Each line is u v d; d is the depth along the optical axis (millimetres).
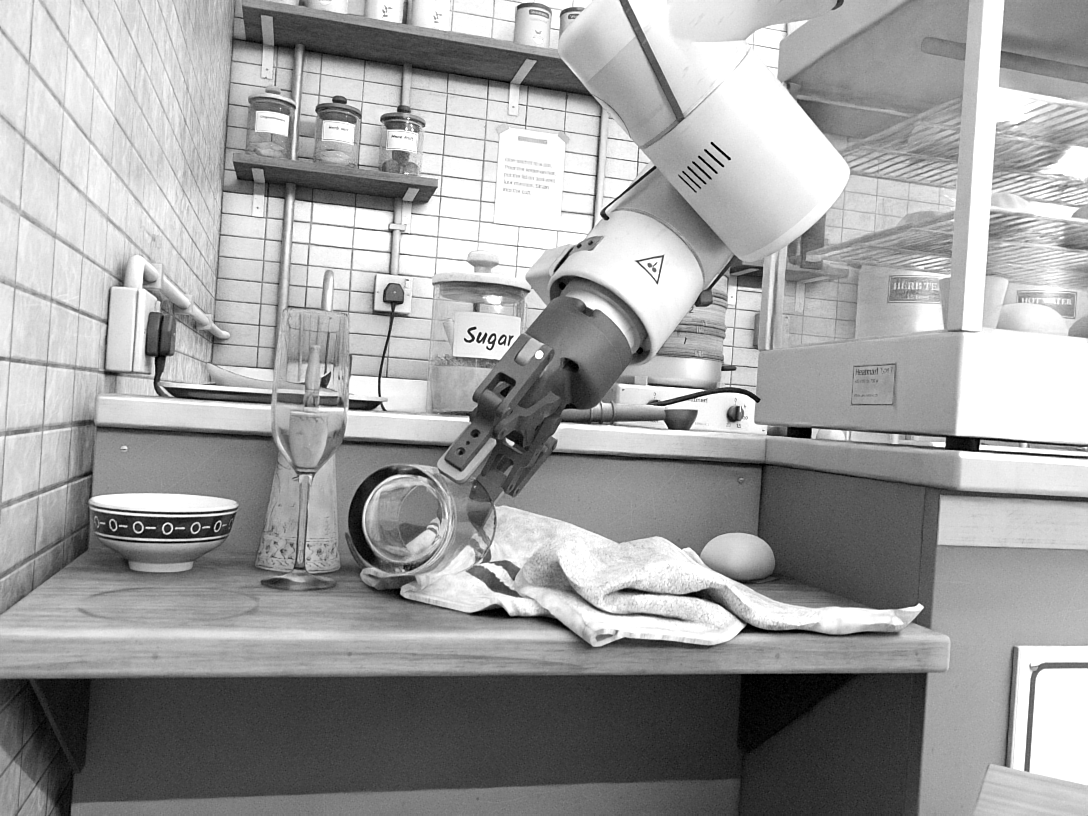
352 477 929
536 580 705
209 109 1800
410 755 949
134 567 771
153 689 886
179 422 873
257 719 911
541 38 2239
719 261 738
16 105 624
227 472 899
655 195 718
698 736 1029
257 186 2207
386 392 2280
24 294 671
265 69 2206
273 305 2226
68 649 569
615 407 1033
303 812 923
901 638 718
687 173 657
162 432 884
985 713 773
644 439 990
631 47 615
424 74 2305
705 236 716
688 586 681
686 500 1020
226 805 905
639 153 2451
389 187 2175
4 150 606
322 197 2250
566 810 992
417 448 945
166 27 1223
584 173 2414
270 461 909
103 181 906
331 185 2194
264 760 913
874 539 837
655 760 1017
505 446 698
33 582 747
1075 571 793
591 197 2420
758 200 648
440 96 2316
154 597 675
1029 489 750
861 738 836
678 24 609
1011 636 778
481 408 618
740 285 2531
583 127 2411
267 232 2219
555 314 684
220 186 2134
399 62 2272
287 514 811
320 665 607
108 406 857
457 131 2329
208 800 900
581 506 990
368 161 2275
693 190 666
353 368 2276
